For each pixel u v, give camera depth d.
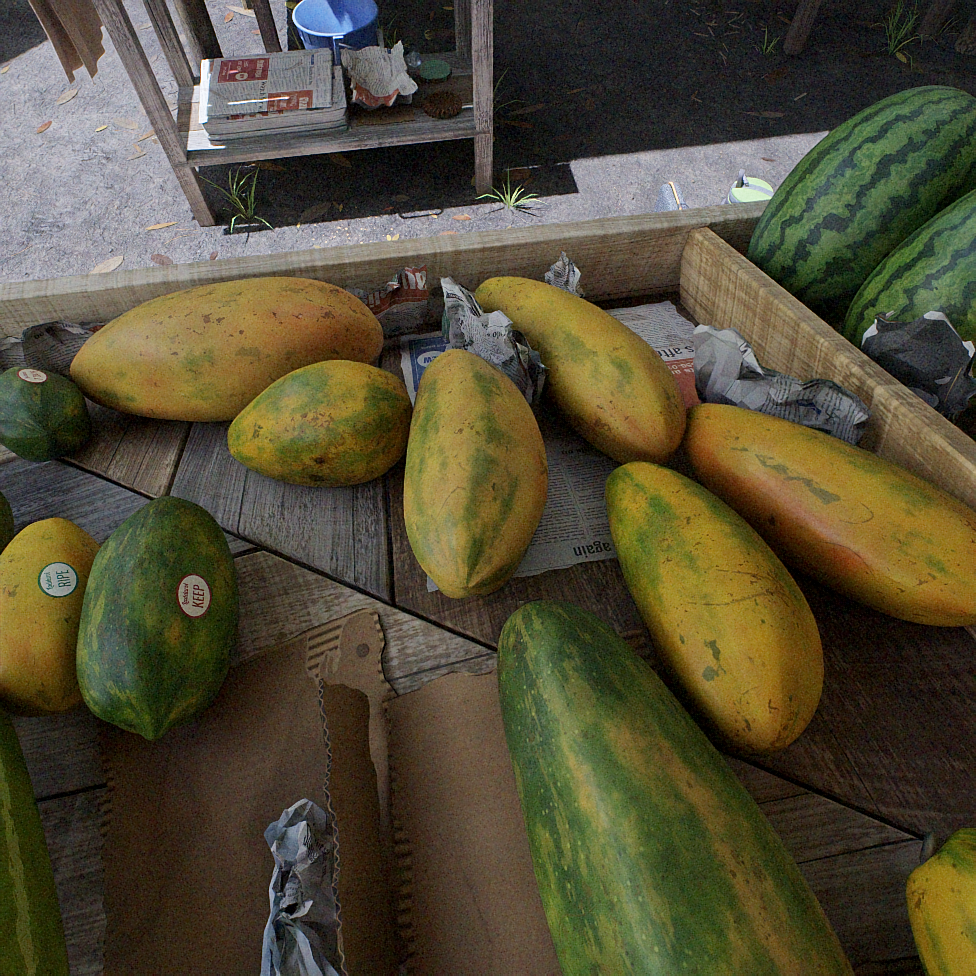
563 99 2.113
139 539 0.395
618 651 0.307
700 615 0.316
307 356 0.523
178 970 0.359
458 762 0.363
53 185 1.920
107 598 0.374
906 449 0.411
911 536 0.338
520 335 0.530
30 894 0.313
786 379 0.440
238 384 0.527
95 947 0.382
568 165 1.951
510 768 0.355
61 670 0.389
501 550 0.372
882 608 0.364
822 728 0.345
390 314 0.651
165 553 0.389
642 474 0.411
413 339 0.694
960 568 0.327
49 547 0.431
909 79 2.156
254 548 0.476
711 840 0.243
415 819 0.356
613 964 0.233
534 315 0.551
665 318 0.695
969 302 0.450
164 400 0.545
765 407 0.470
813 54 2.232
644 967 0.225
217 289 0.536
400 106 1.755
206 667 0.374
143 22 2.357
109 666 0.354
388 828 0.363
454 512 0.368
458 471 0.379
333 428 0.453
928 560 0.333
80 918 0.392
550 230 0.661
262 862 0.372
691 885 0.231
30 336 0.617
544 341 0.527
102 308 0.639
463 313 0.601
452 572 0.368
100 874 0.400
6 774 0.350
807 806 0.319
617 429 0.458
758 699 0.289
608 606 0.414
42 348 0.631
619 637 0.319
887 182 0.526
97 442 0.588
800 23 2.143
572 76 2.176
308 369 0.473
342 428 0.453
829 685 0.363
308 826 0.328
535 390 0.522
